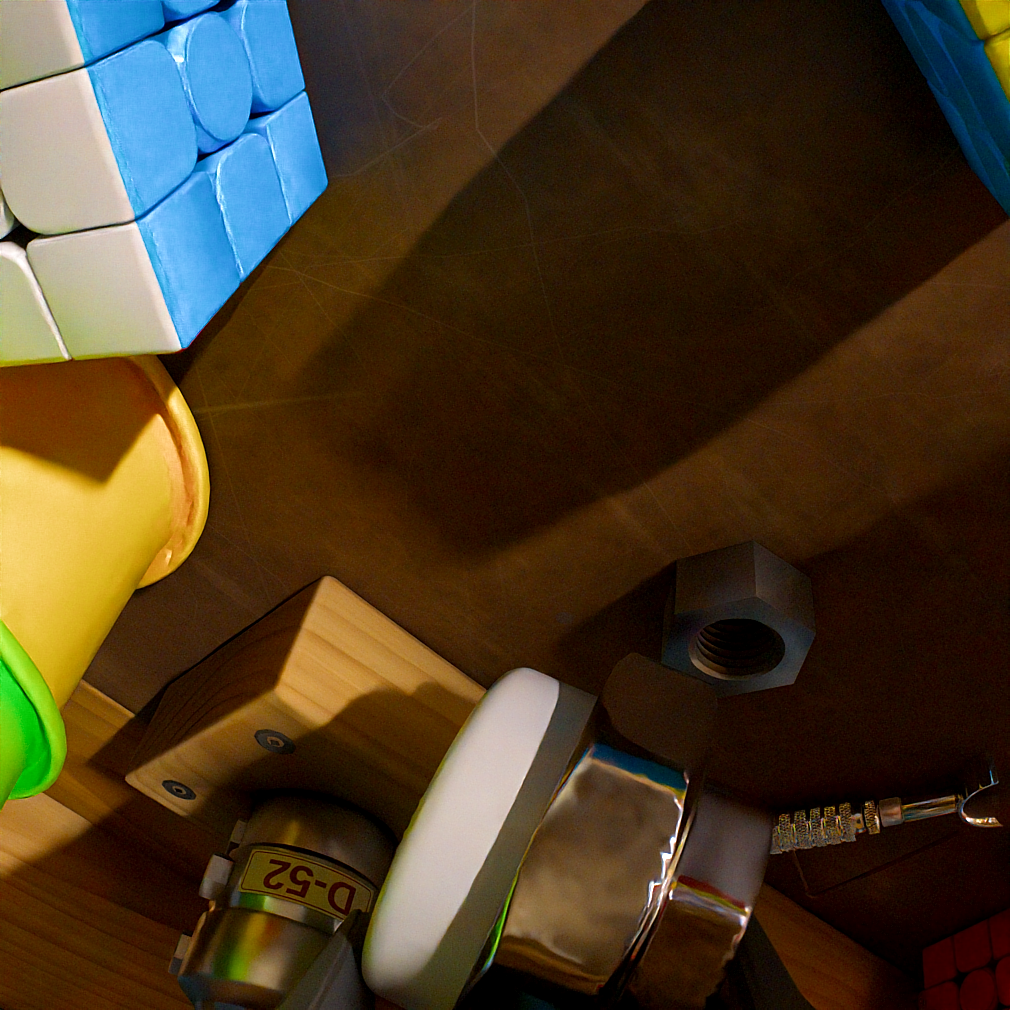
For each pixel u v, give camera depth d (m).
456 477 0.185
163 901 0.368
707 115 0.127
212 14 0.104
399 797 0.204
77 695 0.281
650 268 0.146
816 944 0.284
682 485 0.176
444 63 0.128
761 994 0.107
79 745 0.308
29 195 0.091
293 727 0.191
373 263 0.154
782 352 0.152
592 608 0.204
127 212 0.092
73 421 0.158
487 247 0.149
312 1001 0.115
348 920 0.136
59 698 0.156
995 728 0.210
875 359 0.149
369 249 0.153
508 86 0.129
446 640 0.221
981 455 0.157
